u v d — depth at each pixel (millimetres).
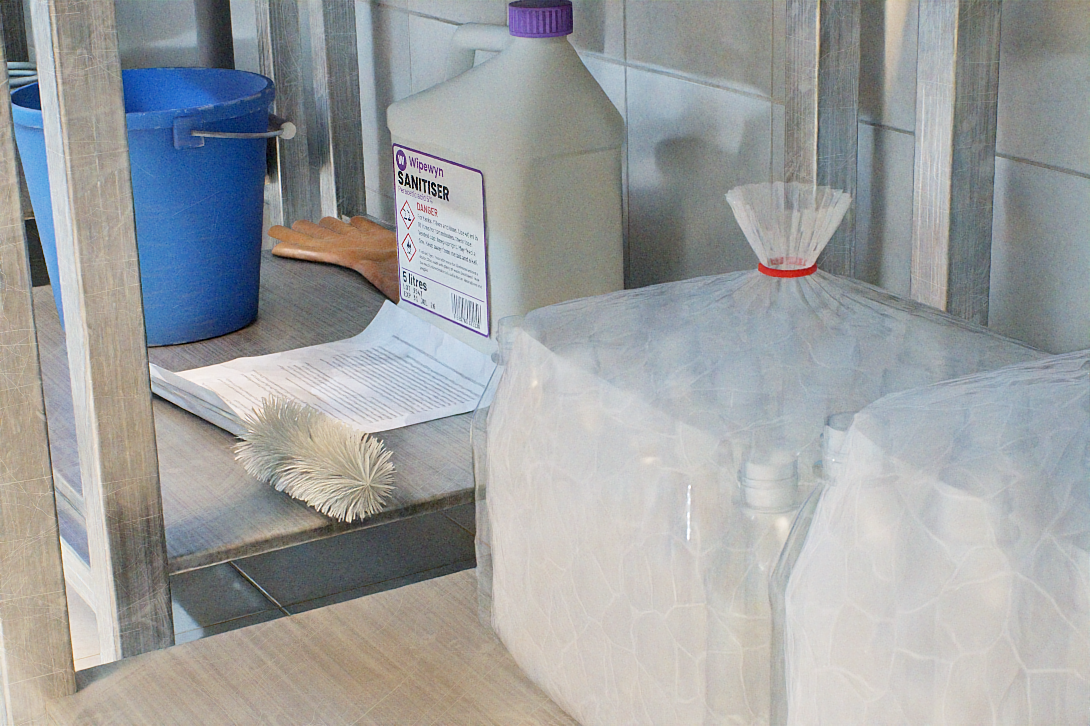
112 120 1115
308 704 1022
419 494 1316
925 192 1282
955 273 1281
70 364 1174
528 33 1451
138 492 1182
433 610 1126
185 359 1610
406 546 1772
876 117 1418
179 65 2651
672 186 1665
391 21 2071
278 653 1079
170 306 1630
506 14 1858
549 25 1448
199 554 1236
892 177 1415
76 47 1095
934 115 1261
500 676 1046
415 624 1109
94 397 1152
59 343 1661
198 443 1421
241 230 1651
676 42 1621
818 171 1380
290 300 1765
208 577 1720
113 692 1041
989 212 1282
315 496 1272
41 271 2703
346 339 1647
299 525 1271
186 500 1317
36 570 1013
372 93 2143
